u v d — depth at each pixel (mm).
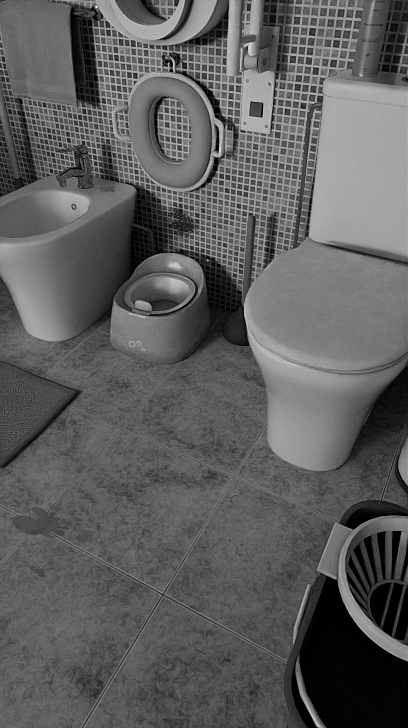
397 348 954
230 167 1536
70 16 1437
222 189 1589
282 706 905
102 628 1004
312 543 1149
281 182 1487
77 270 1571
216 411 1466
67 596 1053
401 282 1126
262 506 1222
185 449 1356
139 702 908
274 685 930
